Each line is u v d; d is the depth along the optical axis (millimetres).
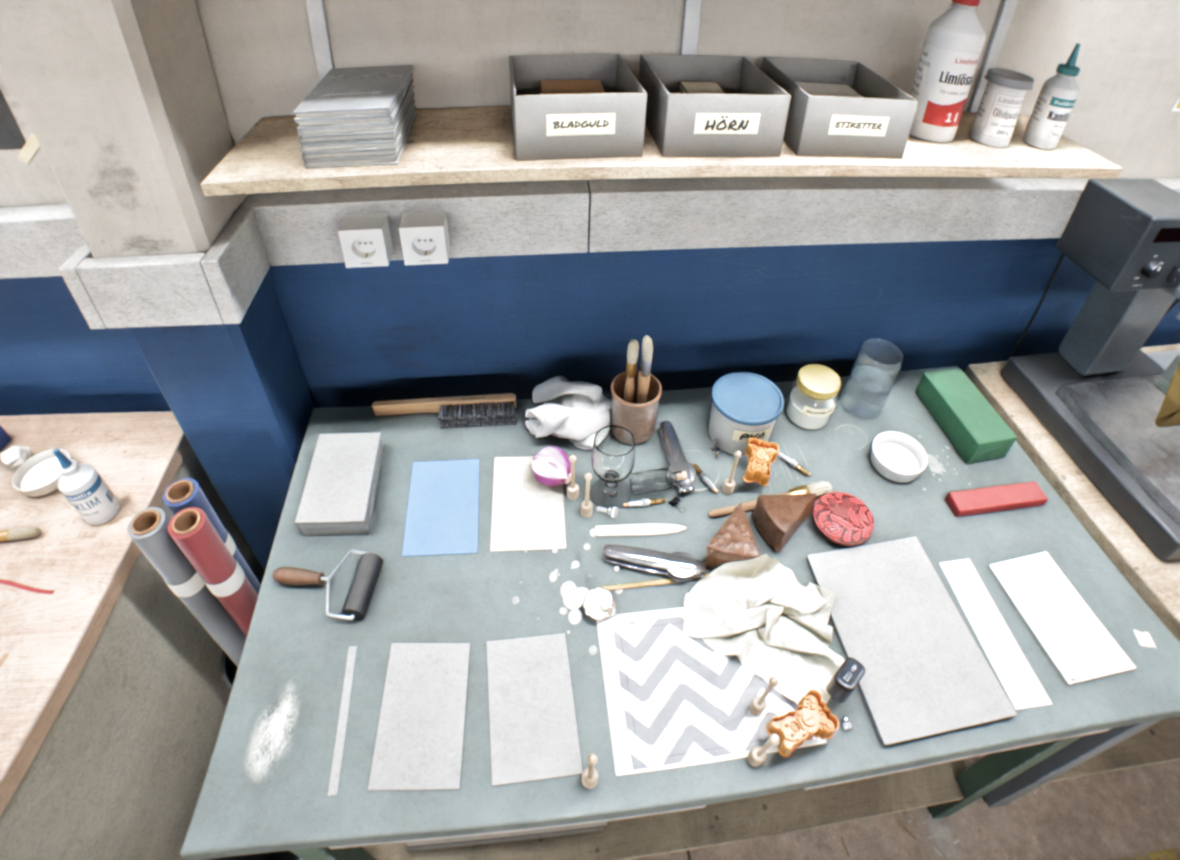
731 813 1201
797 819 1190
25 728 729
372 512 1044
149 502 1028
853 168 855
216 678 1203
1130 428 1113
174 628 1076
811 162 850
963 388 1242
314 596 910
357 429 1201
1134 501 1010
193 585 951
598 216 1082
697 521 1053
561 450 1101
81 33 685
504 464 1146
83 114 742
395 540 1003
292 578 906
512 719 777
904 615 890
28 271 1008
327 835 658
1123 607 898
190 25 831
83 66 708
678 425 1238
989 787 1160
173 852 1006
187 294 888
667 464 1156
